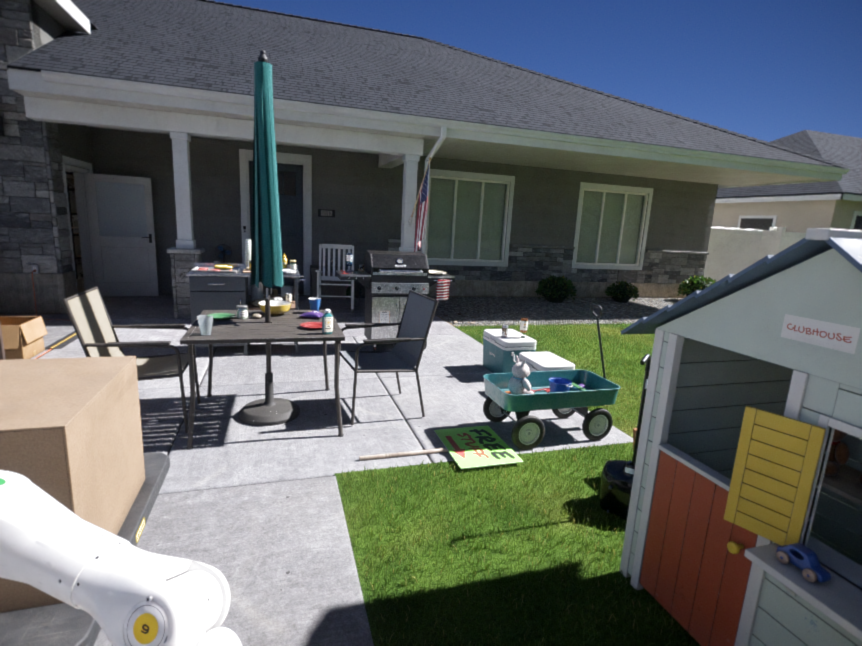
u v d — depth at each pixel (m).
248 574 2.033
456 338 6.482
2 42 5.966
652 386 1.959
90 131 7.854
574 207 10.790
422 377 4.761
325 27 11.621
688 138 9.023
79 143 7.423
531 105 8.814
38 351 4.873
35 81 5.547
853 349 1.271
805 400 1.393
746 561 1.571
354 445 3.248
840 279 1.299
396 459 3.086
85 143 7.663
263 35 9.452
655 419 1.951
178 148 6.425
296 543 2.241
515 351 4.755
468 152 8.788
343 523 2.407
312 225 9.201
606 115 9.339
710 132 9.900
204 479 2.739
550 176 10.450
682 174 10.305
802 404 1.400
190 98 6.028
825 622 1.352
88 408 0.962
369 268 5.464
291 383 4.394
